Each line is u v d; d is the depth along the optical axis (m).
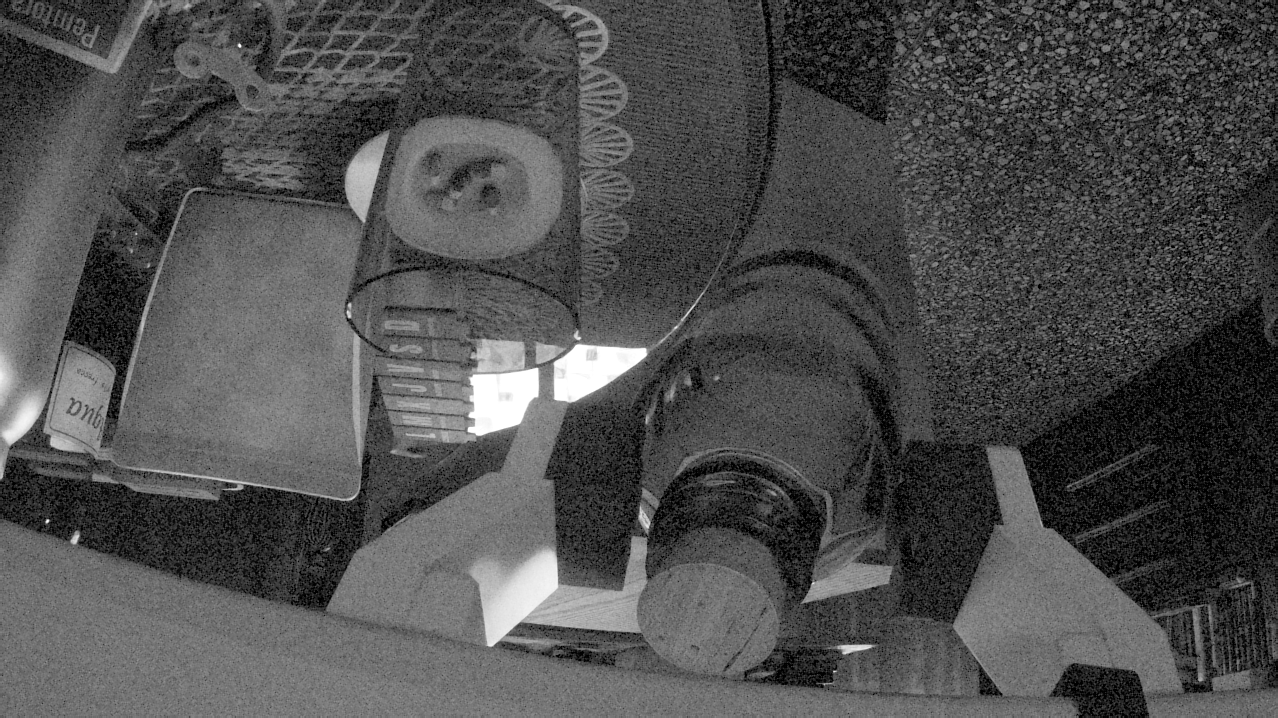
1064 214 1.727
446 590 0.082
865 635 3.304
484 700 0.063
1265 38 1.183
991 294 2.054
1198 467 2.157
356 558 0.084
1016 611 0.091
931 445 0.106
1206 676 2.168
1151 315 2.132
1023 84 1.378
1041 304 2.093
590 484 0.098
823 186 1.333
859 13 1.262
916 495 0.101
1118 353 2.354
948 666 3.299
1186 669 2.245
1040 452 2.982
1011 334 2.250
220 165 0.401
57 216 0.260
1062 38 1.266
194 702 0.059
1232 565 1.967
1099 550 2.534
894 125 1.503
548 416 0.108
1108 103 1.397
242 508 2.886
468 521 0.091
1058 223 1.760
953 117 1.472
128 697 0.058
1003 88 1.392
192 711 0.058
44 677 0.058
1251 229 1.585
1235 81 1.294
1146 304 2.077
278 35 0.311
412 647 0.067
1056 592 0.084
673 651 0.092
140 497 2.865
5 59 0.264
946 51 1.323
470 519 0.091
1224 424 2.076
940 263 1.930
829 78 1.401
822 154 1.365
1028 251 1.868
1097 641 0.076
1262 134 1.415
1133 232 1.773
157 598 0.068
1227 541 1.994
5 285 0.236
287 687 0.062
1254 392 1.974
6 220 0.240
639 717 0.062
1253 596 2.029
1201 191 1.610
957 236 1.825
